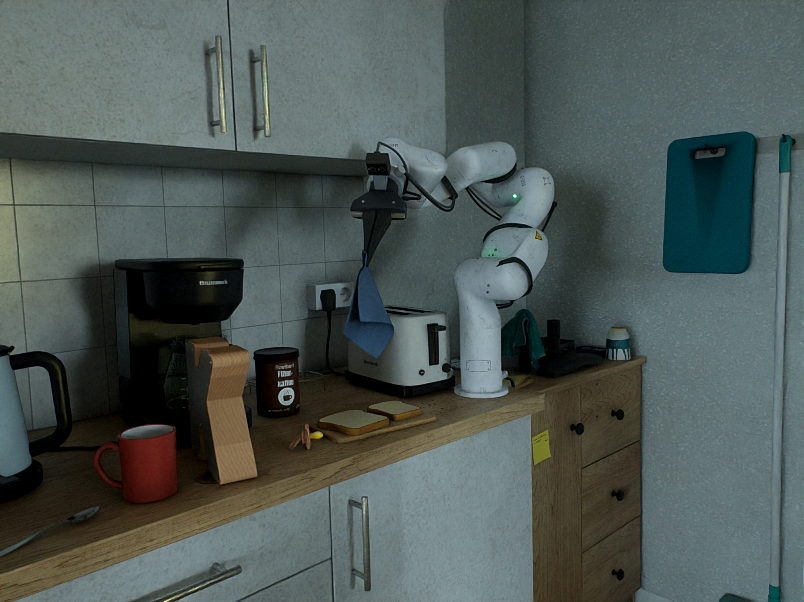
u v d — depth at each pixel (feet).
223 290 4.013
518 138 8.005
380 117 5.007
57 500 3.237
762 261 6.314
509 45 7.790
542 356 6.477
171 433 3.209
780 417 6.149
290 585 3.638
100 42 3.596
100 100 3.609
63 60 3.475
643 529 7.427
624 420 6.979
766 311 6.328
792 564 6.375
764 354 6.375
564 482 6.223
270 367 4.523
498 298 4.851
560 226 7.835
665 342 7.052
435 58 5.386
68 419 3.511
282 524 3.580
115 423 4.548
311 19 4.531
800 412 6.202
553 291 7.982
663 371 7.096
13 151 3.965
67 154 4.154
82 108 3.549
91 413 4.692
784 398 6.287
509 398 4.906
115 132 3.671
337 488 3.834
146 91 3.778
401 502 4.205
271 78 4.336
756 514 6.561
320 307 5.868
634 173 7.132
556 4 7.625
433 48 5.364
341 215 6.149
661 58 6.826
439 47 5.411
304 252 5.881
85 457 3.859
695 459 6.938
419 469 4.305
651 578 7.414
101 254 4.682
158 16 3.806
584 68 7.443
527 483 5.161
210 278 3.947
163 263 3.860
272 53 4.332
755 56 6.211
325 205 6.015
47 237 4.439
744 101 6.308
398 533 4.200
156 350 4.379
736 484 6.669
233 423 3.492
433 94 5.391
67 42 3.484
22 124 3.359
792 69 6.008
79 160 4.478
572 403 6.253
